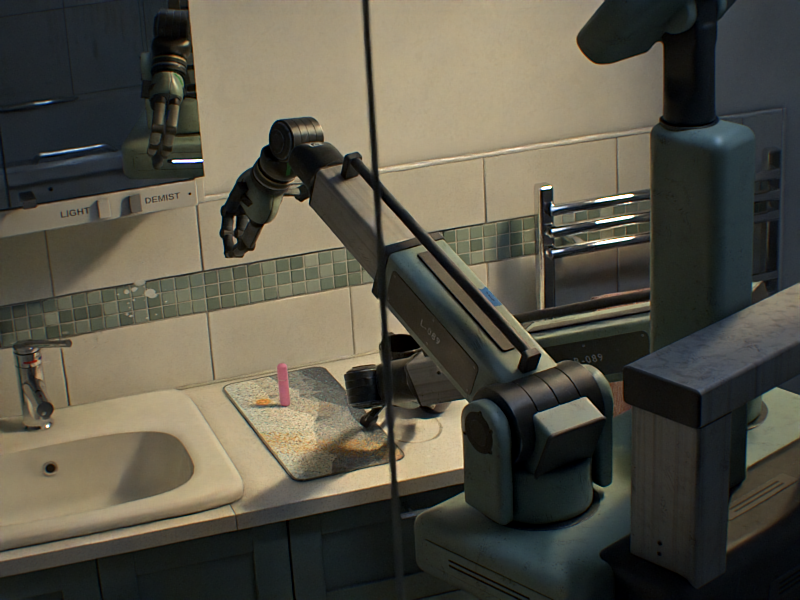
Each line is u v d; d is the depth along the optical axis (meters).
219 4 3.021
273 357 3.293
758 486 2.337
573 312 2.595
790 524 2.261
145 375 3.222
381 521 2.958
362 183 2.511
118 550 2.793
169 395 3.175
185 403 3.144
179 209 3.126
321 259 3.250
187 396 3.170
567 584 2.173
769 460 2.399
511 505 2.270
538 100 3.284
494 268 3.374
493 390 2.249
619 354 2.543
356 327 3.325
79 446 3.050
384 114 3.196
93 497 3.079
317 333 3.304
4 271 3.062
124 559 2.828
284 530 2.904
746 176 2.174
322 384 3.237
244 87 3.092
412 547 3.007
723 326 2.187
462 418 2.279
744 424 2.319
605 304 2.565
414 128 3.225
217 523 2.833
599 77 3.306
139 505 2.825
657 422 2.101
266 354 3.286
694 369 2.084
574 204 3.272
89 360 3.176
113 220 3.093
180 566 2.875
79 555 2.774
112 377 3.203
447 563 2.311
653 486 2.140
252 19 3.050
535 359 2.276
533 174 3.326
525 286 3.410
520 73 3.252
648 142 3.380
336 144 3.187
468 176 3.284
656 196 2.217
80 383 3.187
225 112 3.097
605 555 2.214
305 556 2.935
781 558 2.250
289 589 2.949
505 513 2.269
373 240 2.443
